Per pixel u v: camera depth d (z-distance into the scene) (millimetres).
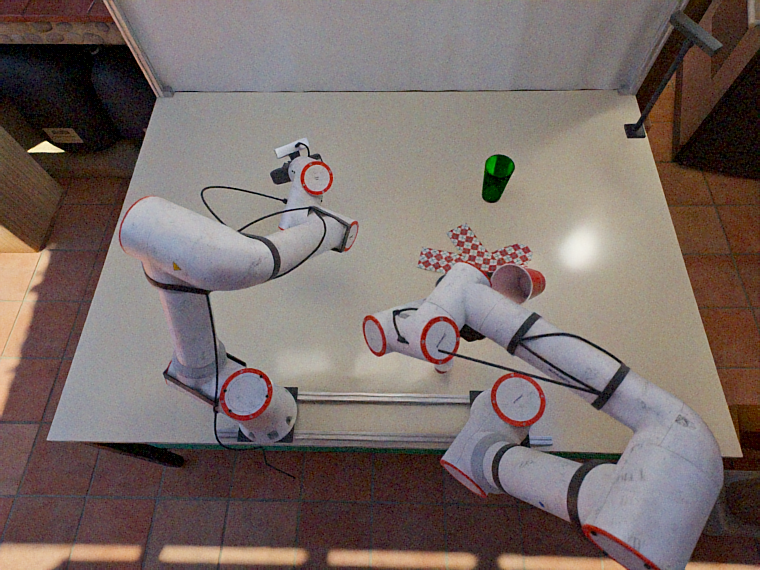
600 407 735
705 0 1947
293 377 1331
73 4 1789
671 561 595
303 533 1844
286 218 1178
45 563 1828
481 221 1543
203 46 1670
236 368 1121
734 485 1703
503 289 1091
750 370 2076
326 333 1386
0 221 2215
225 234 806
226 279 802
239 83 1807
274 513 1878
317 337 1382
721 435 1233
